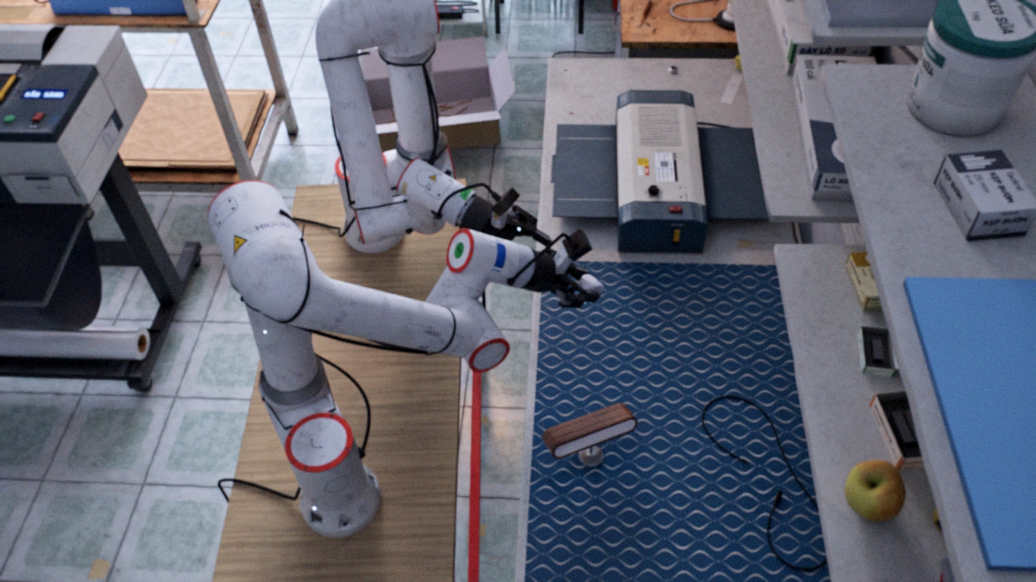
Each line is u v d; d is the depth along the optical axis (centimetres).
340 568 160.1
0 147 215.1
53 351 272.1
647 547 156.1
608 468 166.5
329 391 165.2
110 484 258.7
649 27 257.2
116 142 240.1
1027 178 98.8
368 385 186.1
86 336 271.0
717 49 254.2
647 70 247.1
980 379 80.3
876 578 103.5
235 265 126.5
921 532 107.0
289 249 125.8
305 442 153.0
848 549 105.9
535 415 174.6
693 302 192.0
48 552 245.5
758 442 169.0
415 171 173.1
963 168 94.1
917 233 93.9
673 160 205.9
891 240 93.4
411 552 161.7
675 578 152.3
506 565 238.5
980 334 83.6
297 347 149.1
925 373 82.4
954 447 76.5
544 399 177.0
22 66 229.2
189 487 257.1
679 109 218.0
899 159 101.6
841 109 107.8
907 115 106.6
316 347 193.1
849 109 107.7
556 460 168.0
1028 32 95.5
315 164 347.8
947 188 95.8
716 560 154.1
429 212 178.7
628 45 253.8
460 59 359.6
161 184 315.2
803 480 163.5
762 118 158.6
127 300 304.9
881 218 95.6
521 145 351.0
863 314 128.9
